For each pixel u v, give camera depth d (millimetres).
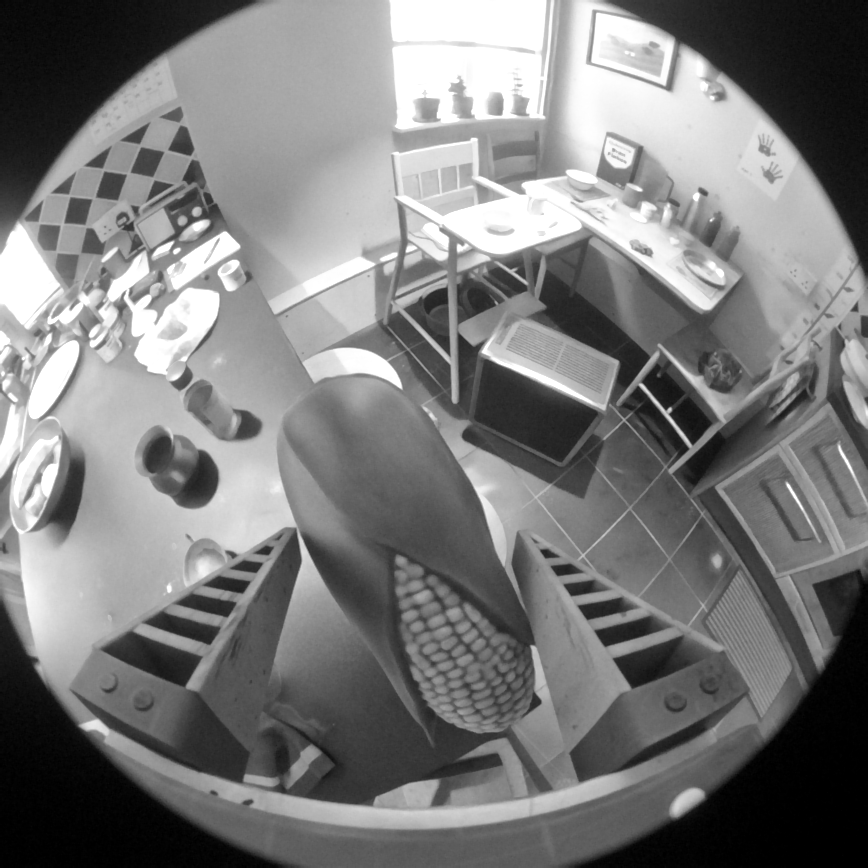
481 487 1376
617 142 1075
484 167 1468
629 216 1102
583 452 1437
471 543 94
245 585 72
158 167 660
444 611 84
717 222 935
